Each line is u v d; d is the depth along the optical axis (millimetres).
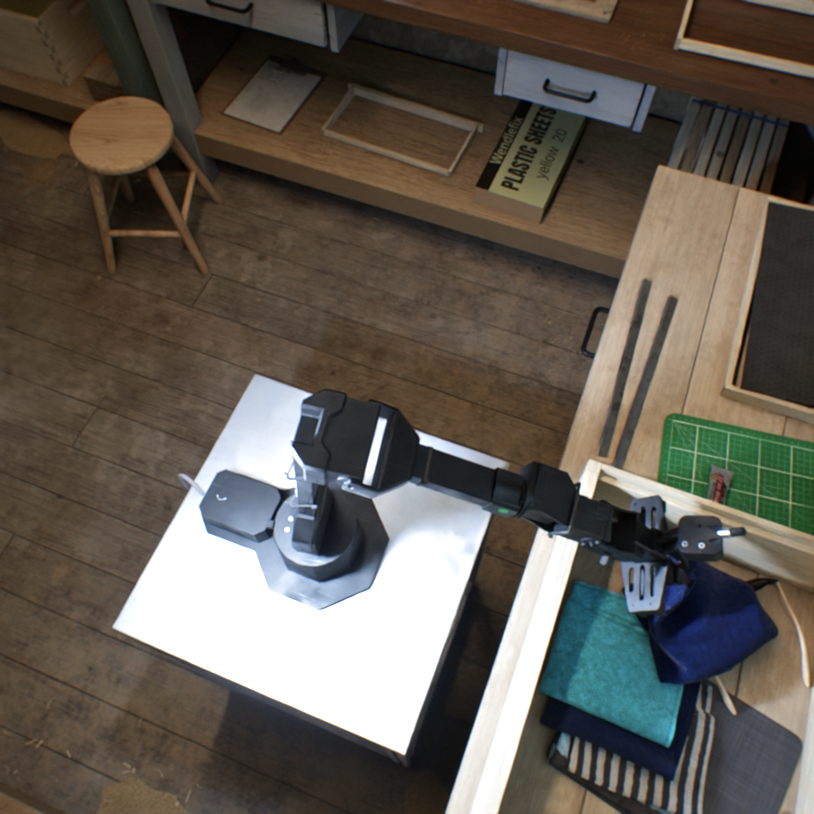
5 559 2001
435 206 2265
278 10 1816
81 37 2538
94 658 1883
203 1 1879
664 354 1287
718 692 1033
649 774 970
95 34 2595
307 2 1765
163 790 1745
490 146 2367
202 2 1883
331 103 2460
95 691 1846
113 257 2390
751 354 1249
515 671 1036
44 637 1907
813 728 993
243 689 1717
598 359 1283
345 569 1149
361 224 2532
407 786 1747
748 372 1233
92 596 1955
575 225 2217
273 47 2589
